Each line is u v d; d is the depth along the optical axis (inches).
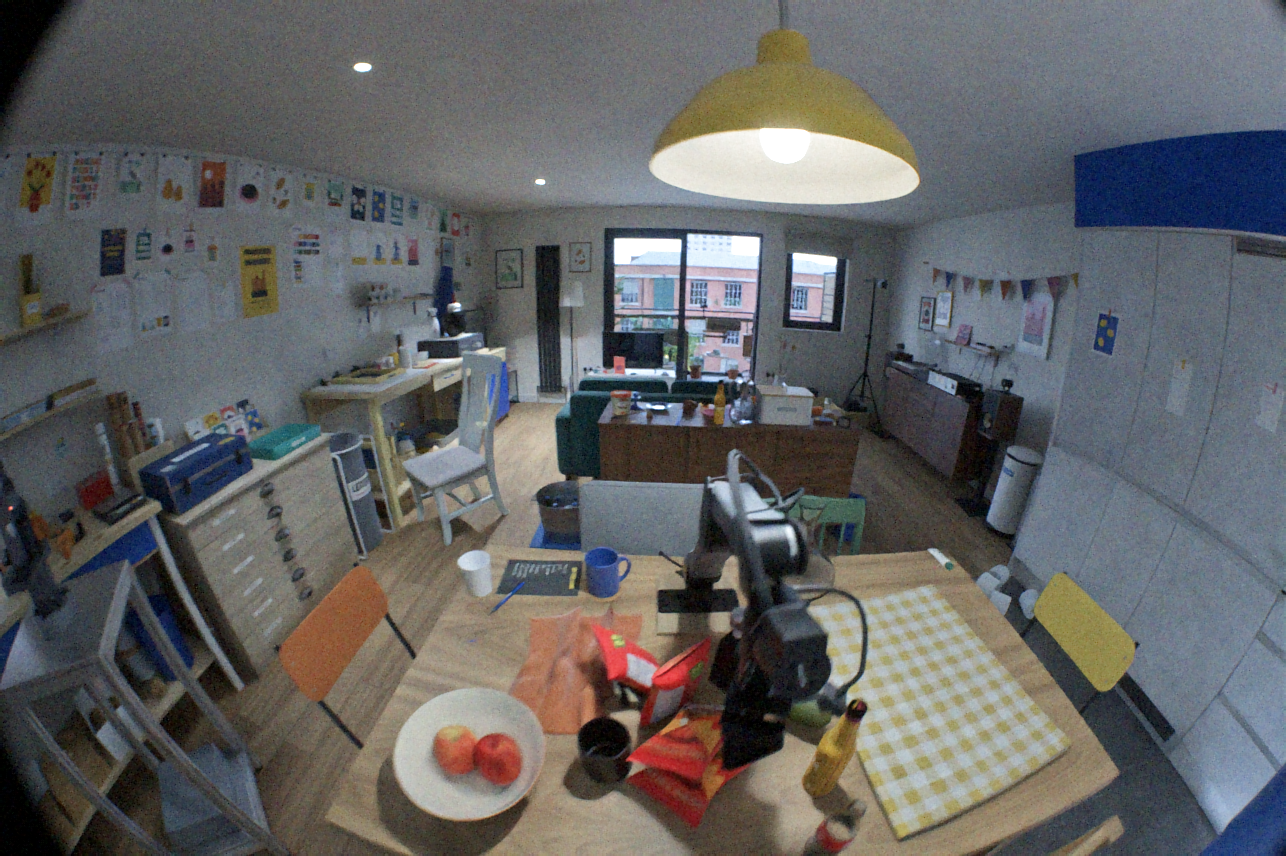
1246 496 23.36
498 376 95.13
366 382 90.80
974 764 19.04
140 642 24.78
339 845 25.50
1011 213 100.72
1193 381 34.36
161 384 42.74
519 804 18.64
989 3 23.82
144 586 34.21
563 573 41.35
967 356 133.01
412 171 97.50
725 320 261.73
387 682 52.46
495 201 154.44
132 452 32.94
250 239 60.86
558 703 25.81
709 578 34.19
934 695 25.63
